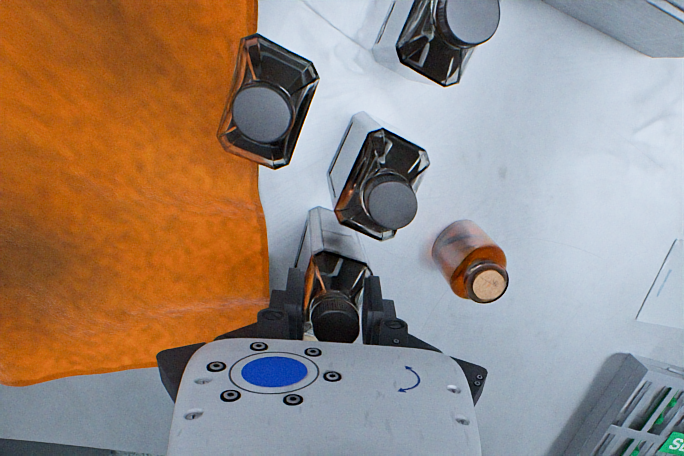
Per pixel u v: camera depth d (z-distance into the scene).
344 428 0.165
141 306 0.346
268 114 0.197
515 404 0.489
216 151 0.313
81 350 0.361
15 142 0.291
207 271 0.348
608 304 0.449
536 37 0.321
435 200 0.365
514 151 0.359
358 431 0.166
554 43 0.325
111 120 0.293
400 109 0.328
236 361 0.186
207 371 0.180
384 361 0.202
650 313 0.463
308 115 0.317
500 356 0.454
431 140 0.343
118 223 0.324
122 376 0.385
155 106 0.294
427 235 0.378
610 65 0.340
